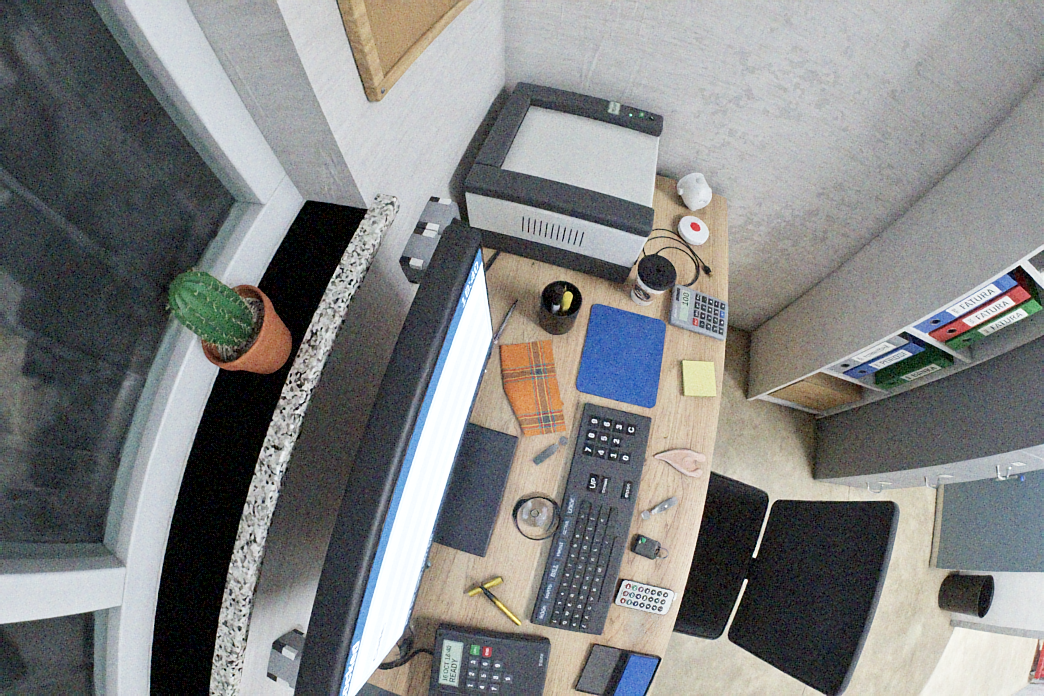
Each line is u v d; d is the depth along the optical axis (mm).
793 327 1255
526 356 780
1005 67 243
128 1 125
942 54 332
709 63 636
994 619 701
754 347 1539
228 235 383
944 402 768
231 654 266
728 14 518
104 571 209
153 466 291
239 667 272
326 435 496
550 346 790
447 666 534
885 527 508
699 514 674
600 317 811
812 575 631
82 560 194
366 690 736
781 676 1050
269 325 329
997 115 334
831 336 1012
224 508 327
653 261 738
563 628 586
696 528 664
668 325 812
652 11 572
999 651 779
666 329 809
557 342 794
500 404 748
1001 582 772
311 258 433
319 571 528
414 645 579
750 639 687
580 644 587
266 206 399
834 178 752
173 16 172
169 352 330
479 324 509
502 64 776
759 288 1300
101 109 197
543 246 795
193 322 258
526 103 762
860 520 577
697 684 1075
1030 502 654
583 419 725
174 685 235
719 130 786
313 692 227
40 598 123
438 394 388
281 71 262
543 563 644
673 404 752
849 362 967
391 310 624
